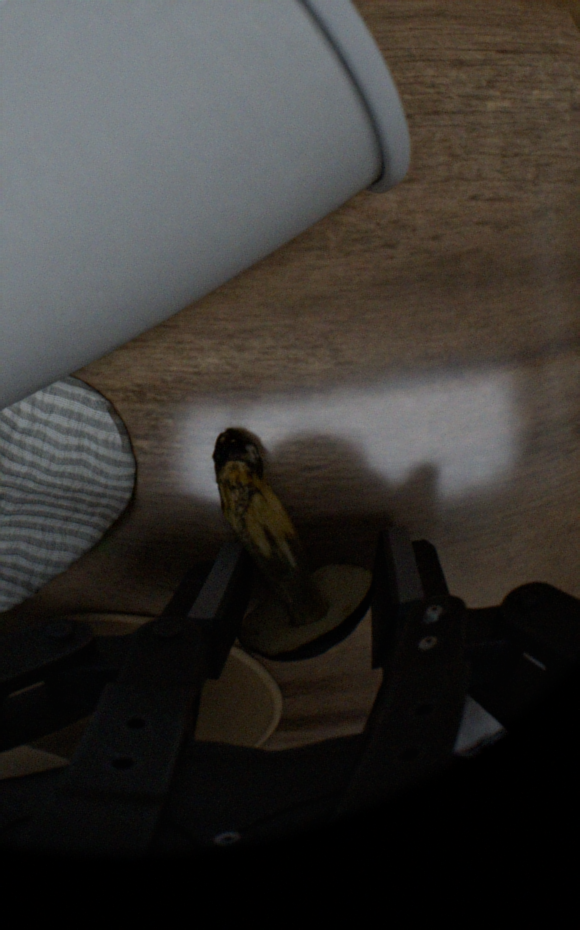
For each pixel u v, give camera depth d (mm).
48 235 67
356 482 99
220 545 106
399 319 108
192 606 70
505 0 113
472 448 88
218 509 110
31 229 67
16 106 61
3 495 115
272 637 73
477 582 71
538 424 81
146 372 128
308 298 118
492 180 105
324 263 119
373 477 98
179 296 82
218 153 62
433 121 116
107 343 88
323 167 66
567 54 99
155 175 63
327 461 104
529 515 72
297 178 67
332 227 121
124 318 81
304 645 62
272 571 81
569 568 53
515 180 102
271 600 91
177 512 113
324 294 117
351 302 114
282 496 105
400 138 62
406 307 108
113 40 57
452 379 97
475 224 105
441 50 120
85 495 114
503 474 81
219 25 54
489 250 101
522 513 73
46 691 57
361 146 65
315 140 62
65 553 96
